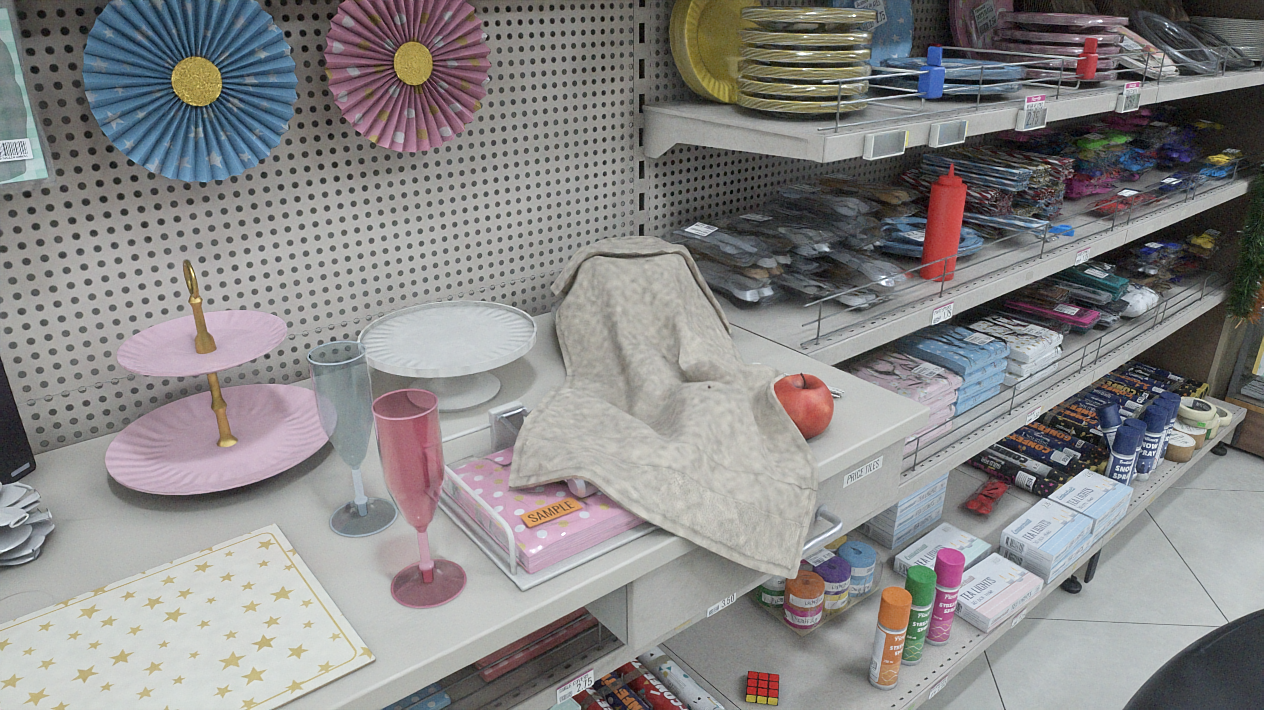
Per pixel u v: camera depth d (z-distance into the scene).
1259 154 2.308
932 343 1.673
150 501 0.806
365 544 0.748
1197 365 2.589
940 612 1.568
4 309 0.826
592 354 1.067
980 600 1.661
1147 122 2.156
